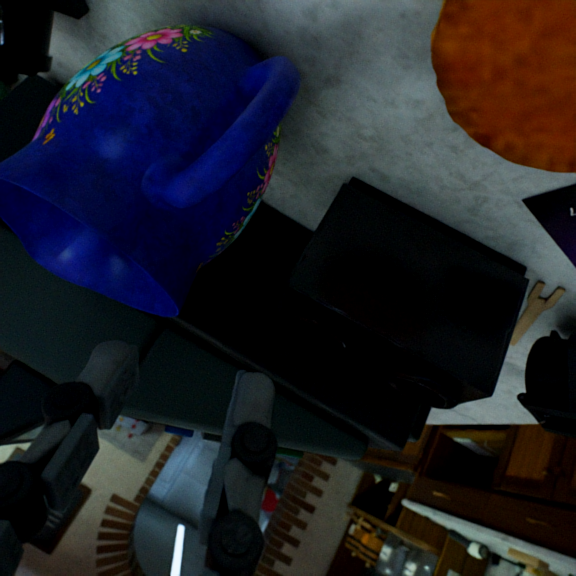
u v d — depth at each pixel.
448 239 0.233
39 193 0.138
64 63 0.290
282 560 3.514
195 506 8.007
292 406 0.287
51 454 0.106
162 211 0.158
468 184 0.207
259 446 0.115
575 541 1.375
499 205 0.208
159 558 5.246
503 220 0.215
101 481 3.409
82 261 0.228
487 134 0.159
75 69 0.290
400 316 0.213
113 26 0.235
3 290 0.269
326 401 0.278
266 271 0.297
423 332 0.211
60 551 3.199
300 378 0.279
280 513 3.706
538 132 0.147
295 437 0.281
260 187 0.196
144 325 0.282
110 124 0.151
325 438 0.285
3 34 0.206
